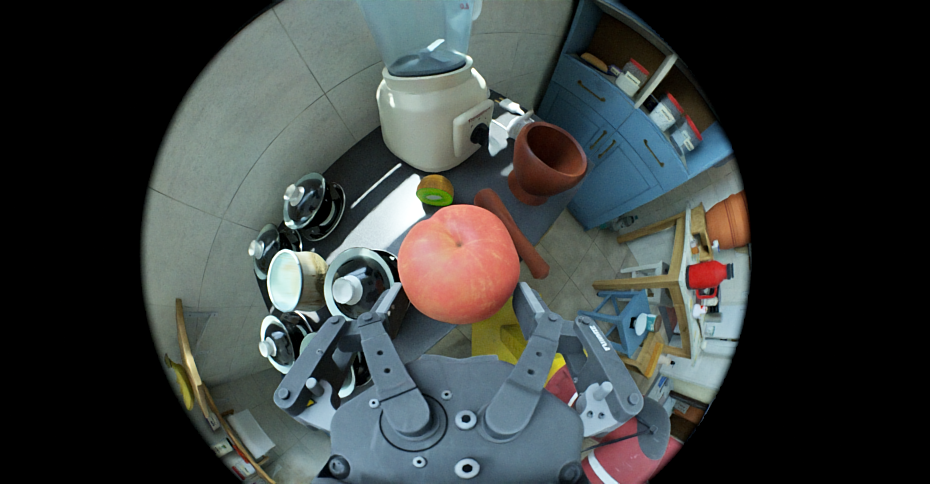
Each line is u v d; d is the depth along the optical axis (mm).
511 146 287
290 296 205
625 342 558
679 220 417
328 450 465
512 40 245
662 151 266
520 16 154
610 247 1073
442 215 106
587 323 65
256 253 177
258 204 213
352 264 182
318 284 197
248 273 269
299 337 204
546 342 56
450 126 197
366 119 280
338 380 61
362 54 148
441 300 89
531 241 256
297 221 205
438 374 54
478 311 93
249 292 297
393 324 98
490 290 88
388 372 51
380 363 52
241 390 319
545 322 73
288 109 144
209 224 122
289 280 214
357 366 191
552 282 1064
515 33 219
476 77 162
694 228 279
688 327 265
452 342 1036
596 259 1067
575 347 67
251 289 300
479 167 281
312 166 270
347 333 77
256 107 95
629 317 571
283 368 172
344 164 299
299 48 71
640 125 292
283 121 153
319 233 263
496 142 289
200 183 73
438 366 57
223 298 209
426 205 273
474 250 91
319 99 173
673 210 486
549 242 1109
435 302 91
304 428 487
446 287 87
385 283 186
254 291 315
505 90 467
